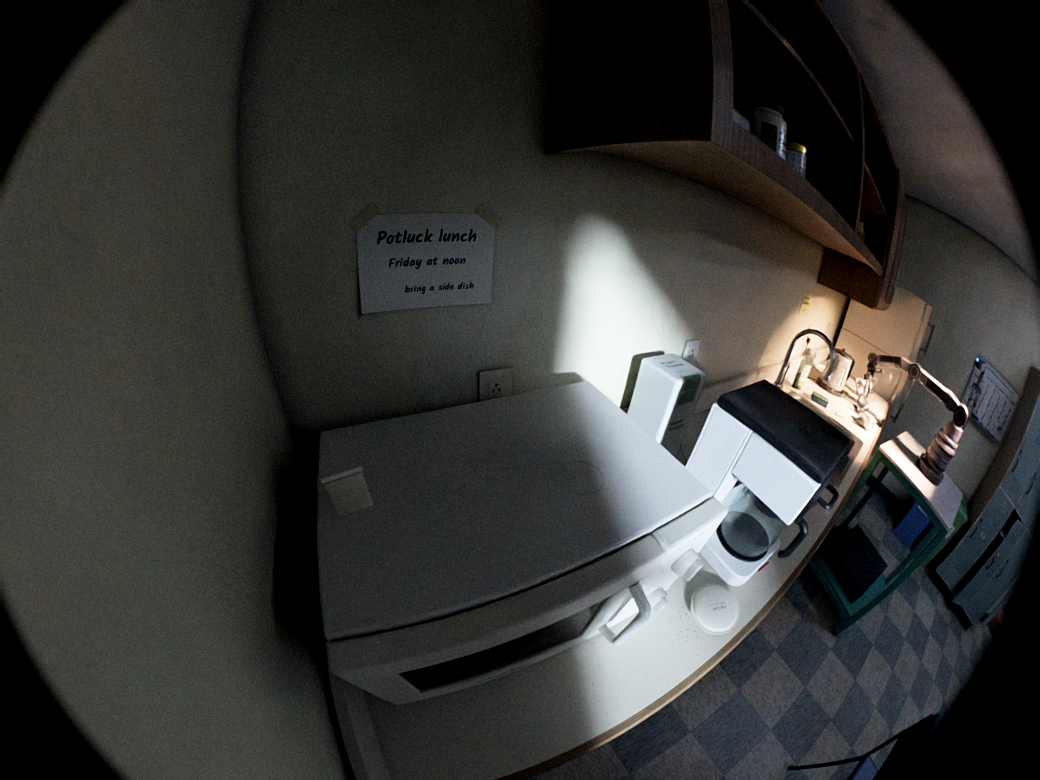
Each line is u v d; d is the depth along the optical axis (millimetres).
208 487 216
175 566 134
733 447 488
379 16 245
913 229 984
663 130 253
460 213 466
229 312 313
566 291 614
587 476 412
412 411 615
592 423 509
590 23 261
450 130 391
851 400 1170
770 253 823
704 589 493
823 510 627
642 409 744
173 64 79
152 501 132
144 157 103
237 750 79
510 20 306
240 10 121
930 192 597
